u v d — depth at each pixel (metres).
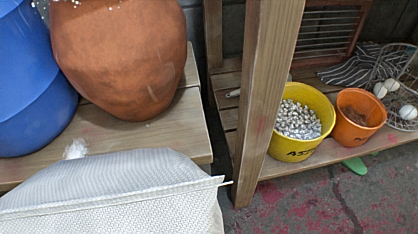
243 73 0.343
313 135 0.560
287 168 0.572
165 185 0.285
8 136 0.427
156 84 0.434
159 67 0.413
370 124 0.603
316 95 0.577
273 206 0.706
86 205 0.256
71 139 0.526
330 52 0.866
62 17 0.331
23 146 0.462
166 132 0.532
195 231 0.266
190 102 0.586
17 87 0.392
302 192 0.729
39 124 0.463
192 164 0.335
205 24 0.686
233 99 0.724
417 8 0.823
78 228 0.253
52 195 0.279
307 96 0.600
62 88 0.504
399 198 0.683
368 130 0.518
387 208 0.667
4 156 0.473
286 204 0.707
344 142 0.591
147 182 0.292
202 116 0.557
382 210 0.665
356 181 0.737
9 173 0.468
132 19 0.346
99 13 0.324
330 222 0.659
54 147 0.512
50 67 0.460
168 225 0.262
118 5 0.329
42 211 0.250
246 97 0.348
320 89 0.740
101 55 0.353
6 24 0.342
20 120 0.424
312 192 0.726
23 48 0.383
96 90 0.404
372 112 0.595
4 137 0.423
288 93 0.614
